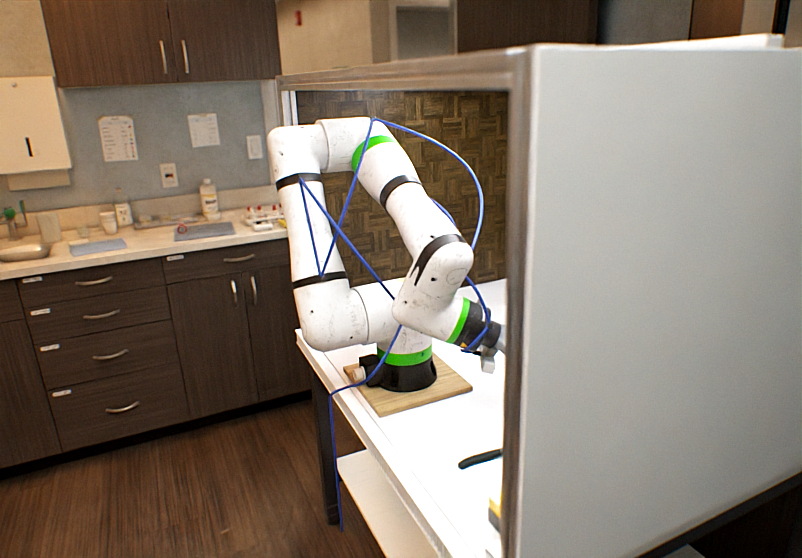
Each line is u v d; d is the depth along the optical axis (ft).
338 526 6.442
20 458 7.151
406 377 4.283
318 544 6.194
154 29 7.212
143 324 7.377
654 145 2.127
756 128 2.361
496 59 1.996
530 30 8.221
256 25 7.734
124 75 7.208
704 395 2.740
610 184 2.084
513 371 2.270
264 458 7.670
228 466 7.526
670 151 2.174
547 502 2.438
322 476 6.278
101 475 7.413
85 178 8.245
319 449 6.171
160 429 8.141
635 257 2.251
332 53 16.564
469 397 4.287
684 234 2.344
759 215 2.536
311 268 3.941
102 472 7.471
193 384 7.900
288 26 20.339
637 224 2.204
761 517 4.844
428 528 3.140
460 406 4.173
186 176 8.857
